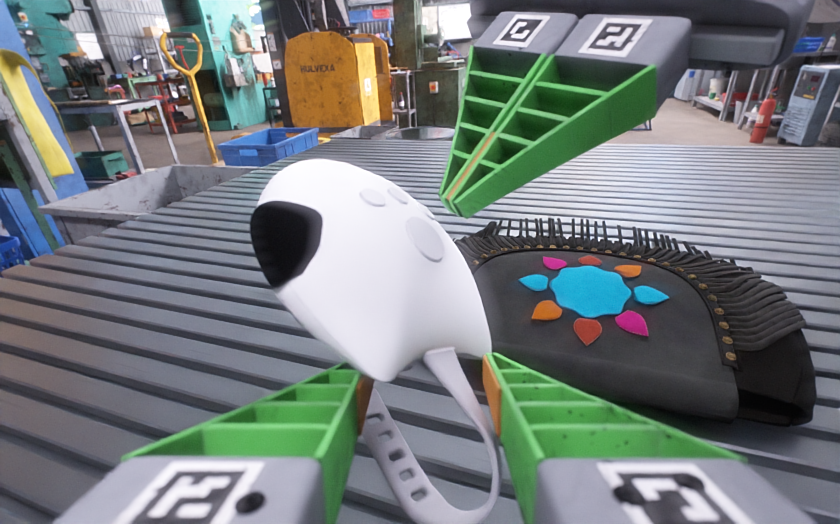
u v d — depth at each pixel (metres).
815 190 0.599
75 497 0.230
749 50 0.133
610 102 0.140
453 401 0.278
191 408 0.284
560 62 0.159
